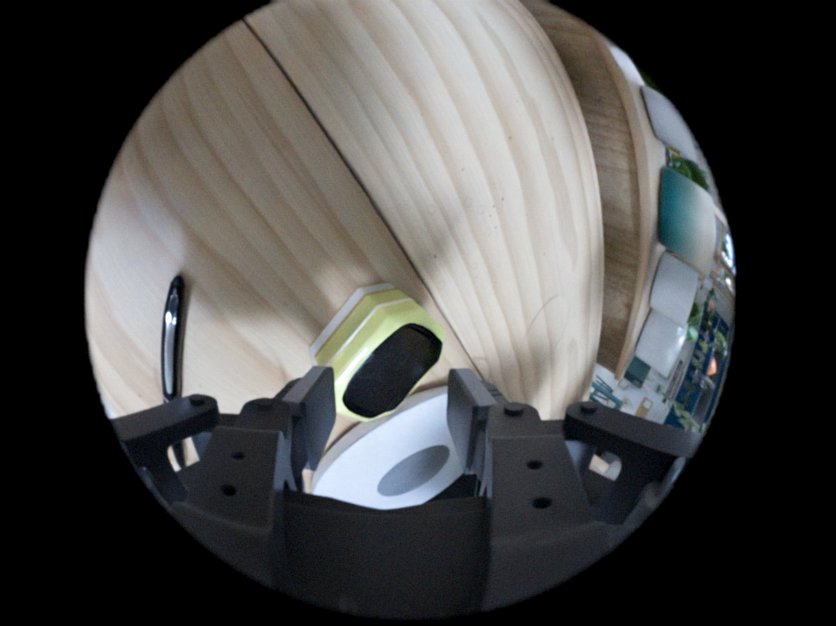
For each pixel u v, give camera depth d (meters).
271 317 0.127
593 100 0.193
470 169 0.153
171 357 0.089
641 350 0.445
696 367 4.596
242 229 0.105
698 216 0.179
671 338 0.376
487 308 0.209
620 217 0.288
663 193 0.230
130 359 0.083
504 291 0.212
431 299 0.176
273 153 0.099
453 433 0.091
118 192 0.054
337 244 0.132
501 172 0.166
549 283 0.247
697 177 2.292
